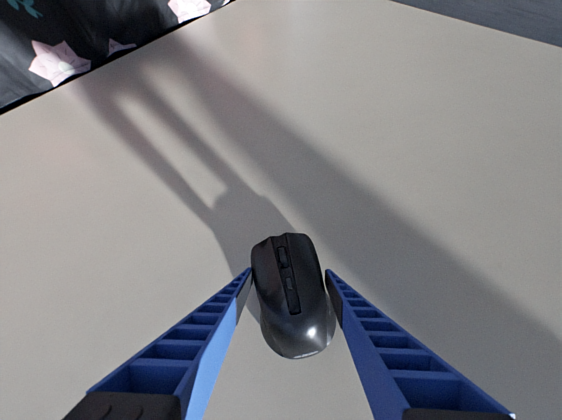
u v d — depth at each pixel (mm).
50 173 277
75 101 347
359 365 91
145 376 72
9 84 348
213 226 220
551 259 178
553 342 153
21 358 180
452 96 275
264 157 257
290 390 154
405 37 347
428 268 183
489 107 261
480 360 152
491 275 176
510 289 171
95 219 237
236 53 371
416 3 571
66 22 341
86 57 378
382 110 275
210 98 319
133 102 332
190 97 325
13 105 427
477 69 295
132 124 308
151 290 196
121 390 70
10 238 236
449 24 352
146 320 184
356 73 315
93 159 281
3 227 243
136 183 256
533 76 279
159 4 406
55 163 284
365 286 181
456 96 275
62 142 303
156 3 402
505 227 193
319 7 422
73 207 248
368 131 261
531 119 247
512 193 207
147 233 223
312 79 318
